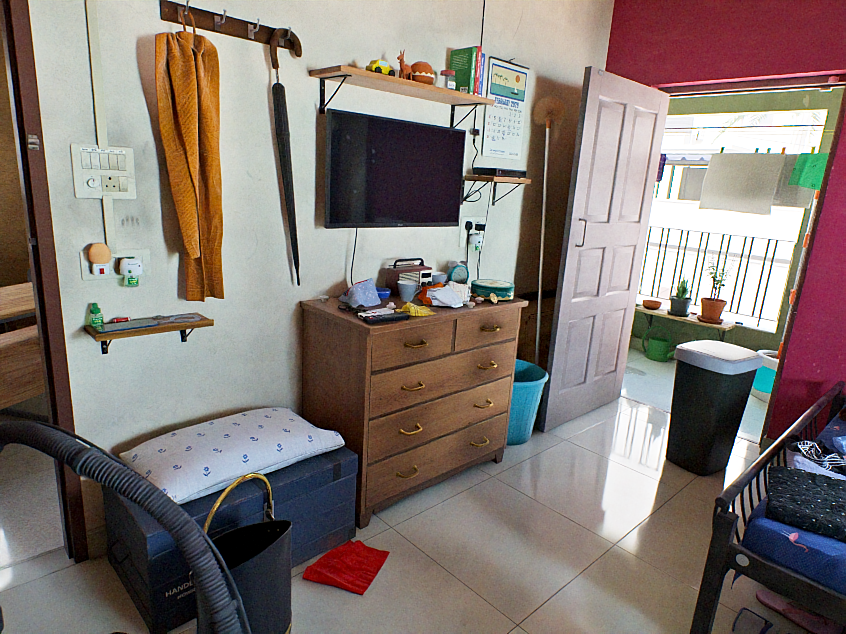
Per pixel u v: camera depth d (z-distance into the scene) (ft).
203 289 5.718
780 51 8.376
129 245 5.445
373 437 6.404
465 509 7.201
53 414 5.434
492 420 8.017
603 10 9.986
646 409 10.927
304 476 5.723
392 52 7.058
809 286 8.488
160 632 4.932
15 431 2.438
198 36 5.169
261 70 5.951
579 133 8.312
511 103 8.784
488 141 8.611
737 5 8.716
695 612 5.180
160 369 5.936
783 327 12.429
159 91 5.125
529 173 9.582
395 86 6.656
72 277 5.170
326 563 5.993
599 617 5.524
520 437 9.031
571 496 7.665
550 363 9.245
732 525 4.830
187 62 5.187
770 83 8.746
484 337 7.431
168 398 6.070
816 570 4.450
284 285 6.748
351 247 7.315
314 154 6.622
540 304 9.728
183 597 5.023
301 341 7.108
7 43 4.569
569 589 5.883
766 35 8.482
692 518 7.326
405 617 5.367
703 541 6.851
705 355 8.013
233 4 5.600
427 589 5.752
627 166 9.466
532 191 9.759
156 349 5.858
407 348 6.456
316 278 7.046
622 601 5.760
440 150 7.668
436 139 7.570
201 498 5.205
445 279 8.064
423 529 6.734
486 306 7.264
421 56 7.391
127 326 5.285
